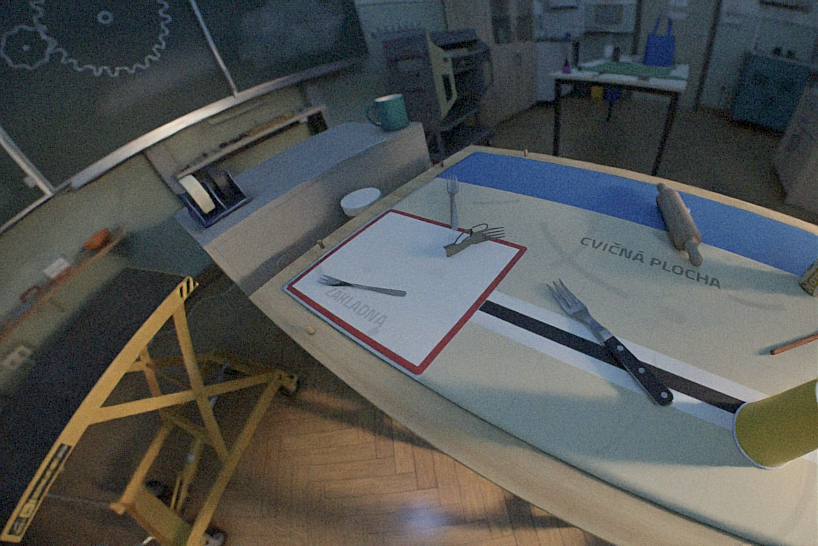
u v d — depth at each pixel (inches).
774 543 5.51
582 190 21.34
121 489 28.22
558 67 117.91
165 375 27.48
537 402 10.89
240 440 29.66
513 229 18.76
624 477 8.41
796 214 55.09
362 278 17.20
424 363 12.74
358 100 75.99
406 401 11.69
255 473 31.50
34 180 24.39
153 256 49.52
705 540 6.38
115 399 40.52
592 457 9.11
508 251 17.32
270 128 53.37
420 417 11.14
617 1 101.87
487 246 17.87
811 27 62.85
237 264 21.15
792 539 5.37
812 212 54.99
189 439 34.95
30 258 29.08
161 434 30.68
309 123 65.94
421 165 34.24
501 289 15.31
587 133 98.69
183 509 27.25
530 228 18.64
